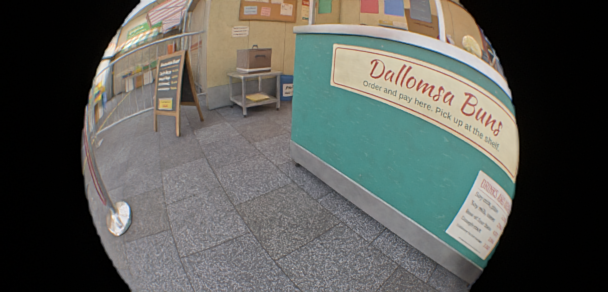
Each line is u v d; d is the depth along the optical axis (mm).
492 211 352
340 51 782
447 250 547
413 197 692
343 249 810
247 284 624
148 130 1814
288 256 772
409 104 613
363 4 688
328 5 845
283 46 2606
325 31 787
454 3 1002
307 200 1095
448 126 504
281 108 2455
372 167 840
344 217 989
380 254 769
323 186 1208
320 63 908
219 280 614
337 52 797
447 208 558
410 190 700
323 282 659
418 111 591
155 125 1747
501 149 312
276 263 735
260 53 1945
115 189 895
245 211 989
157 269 548
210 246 761
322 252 797
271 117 2168
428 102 547
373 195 861
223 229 864
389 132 725
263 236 859
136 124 1994
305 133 1161
